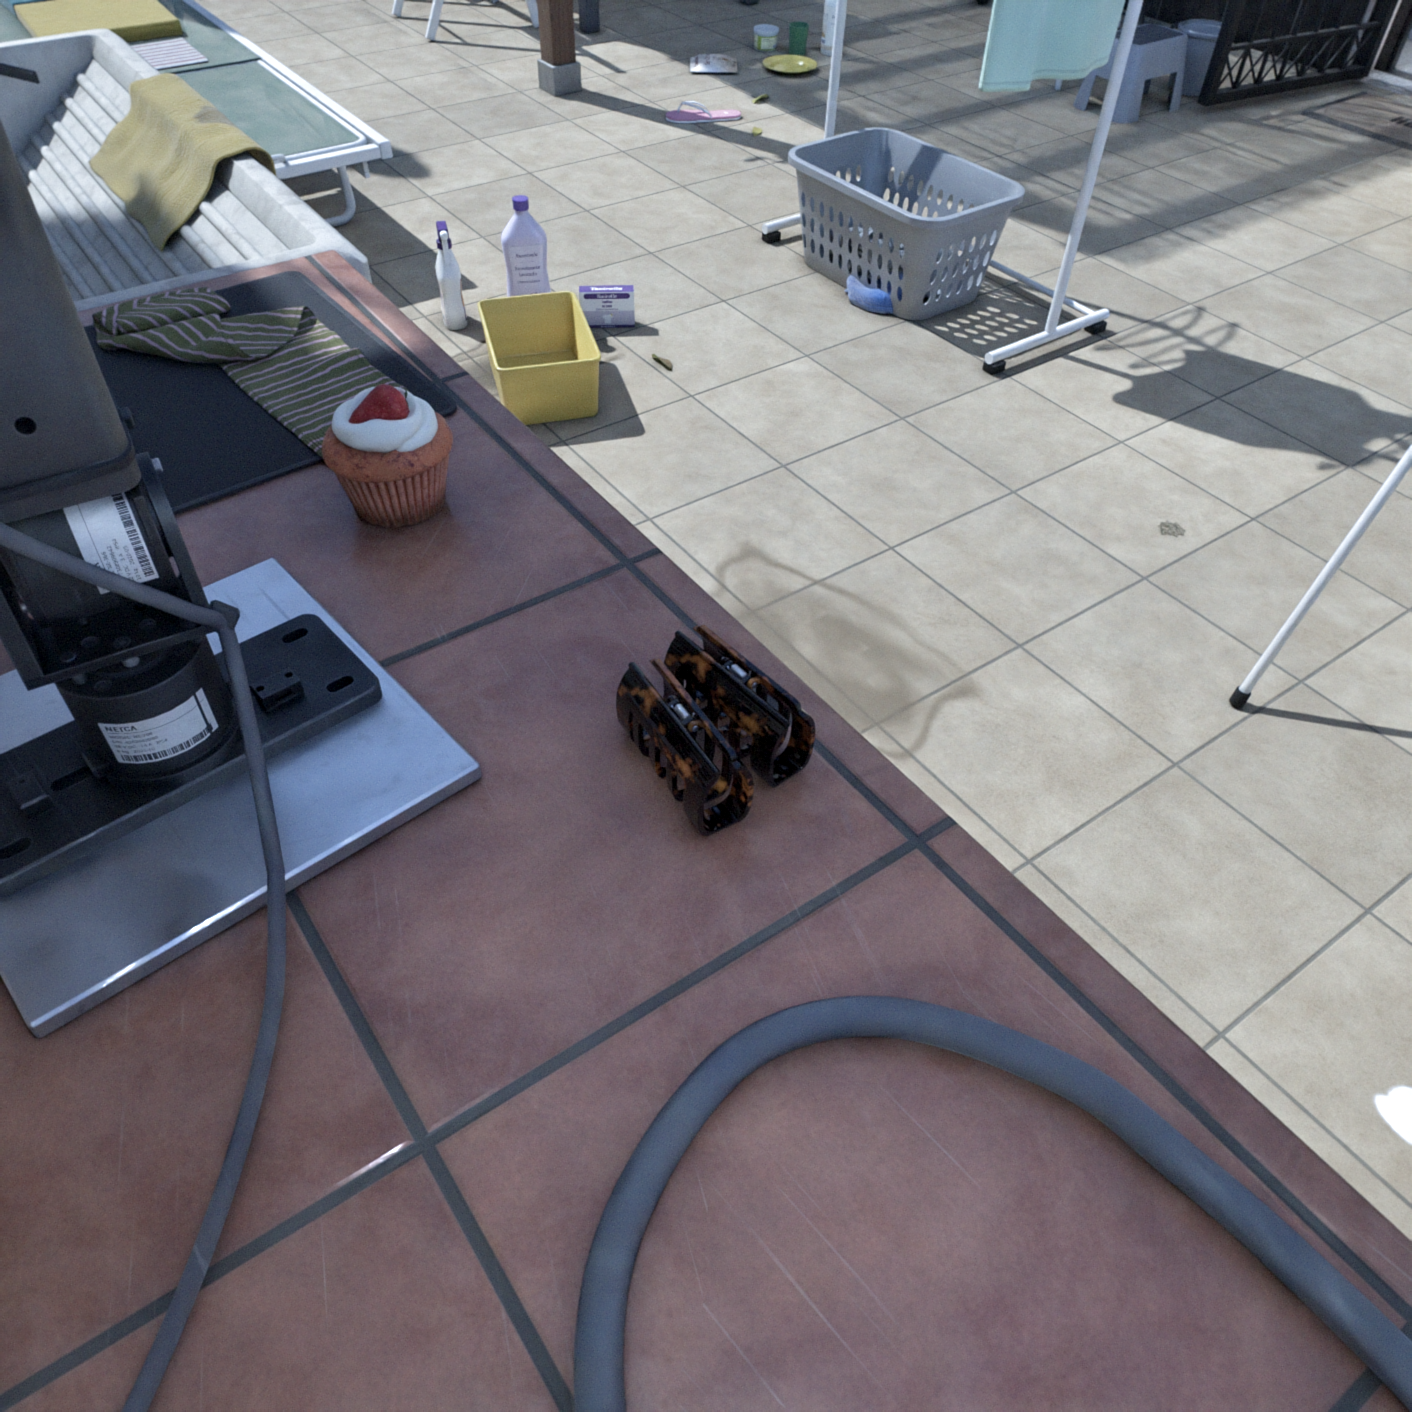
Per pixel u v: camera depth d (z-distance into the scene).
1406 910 1.561
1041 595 2.024
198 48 3.171
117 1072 0.434
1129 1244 0.397
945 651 1.914
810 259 2.920
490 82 3.918
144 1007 0.453
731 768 0.524
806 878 0.505
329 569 0.650
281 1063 0.438
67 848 0.482
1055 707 1.825
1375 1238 0.400
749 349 2.632
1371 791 1.713
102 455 0.416
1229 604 2.017
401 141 3.510
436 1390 0.361
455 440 0.747
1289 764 1.748
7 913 0.470
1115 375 2.582
